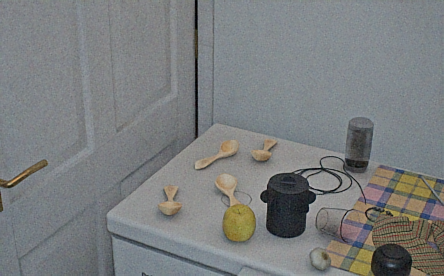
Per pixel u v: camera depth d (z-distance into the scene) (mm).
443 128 1808
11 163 1475
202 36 2025
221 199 1667
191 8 1988
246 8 1933
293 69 1945
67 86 1576
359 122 1736
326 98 1934
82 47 1594
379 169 1801
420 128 1839
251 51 1984
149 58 1860
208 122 2147
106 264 1908
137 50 1798
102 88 1694
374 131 1907
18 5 1372
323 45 1870
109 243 1896
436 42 1720
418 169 1892
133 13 1741
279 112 2027
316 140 2008
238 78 2044
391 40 1774
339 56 1862
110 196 1844
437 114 1799
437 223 1551
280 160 1842
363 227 1567
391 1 1730
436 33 1710
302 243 1513
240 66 2023
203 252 1507
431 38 1722
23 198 1526
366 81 1855
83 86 1640
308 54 1903
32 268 1622
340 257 1467
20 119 1460
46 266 1666
